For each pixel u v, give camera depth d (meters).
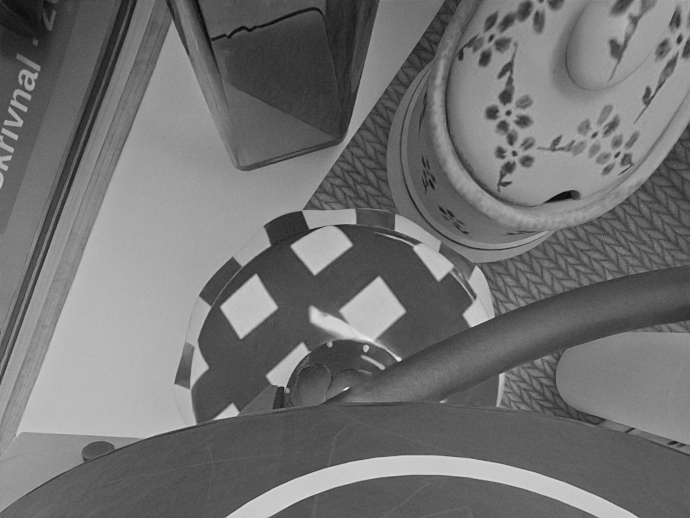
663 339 0.221
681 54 0.177
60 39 0.277
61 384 0.318
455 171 0.204
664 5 0.160
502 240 0.249
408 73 0.263
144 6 0.287
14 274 0.309
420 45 0.259
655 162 0.199
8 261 0.307
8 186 0.297
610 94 0.177
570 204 0.207
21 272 0.309
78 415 0.322
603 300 0.056
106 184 0.288
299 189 0.282
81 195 0.313
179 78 0.273
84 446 0.112
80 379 0.316
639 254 0.276
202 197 0.286
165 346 0.308
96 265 0.299
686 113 0.195
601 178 0.192
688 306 0.058
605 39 0.162
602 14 0.161
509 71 0.179
